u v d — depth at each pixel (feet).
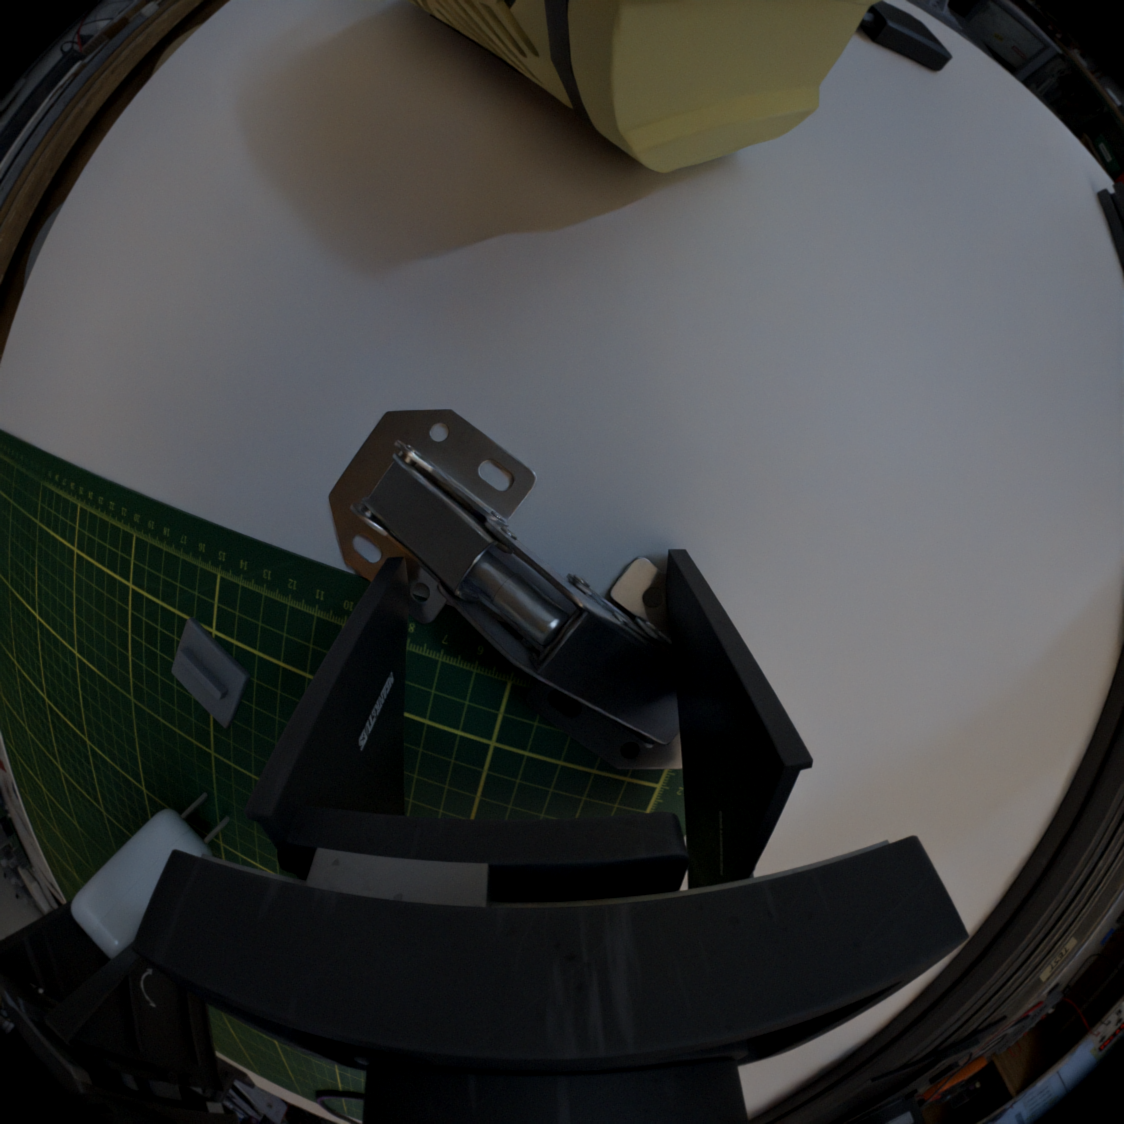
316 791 0.204
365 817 0.185
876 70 0.325
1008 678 0.429
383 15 0.339
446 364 0.413
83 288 0.403
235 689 0.435
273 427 0.424
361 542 0.434
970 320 0.381
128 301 0.407
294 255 0.401
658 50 0.175
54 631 0.462
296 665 0.442
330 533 0.434
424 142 0.381
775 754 0.199
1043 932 0.349
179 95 0.348
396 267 0.402
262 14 0.314
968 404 0.395
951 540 0.414
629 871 0.175
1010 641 0.423
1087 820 0.362
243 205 0.391
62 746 0.493
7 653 0.482
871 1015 0.517
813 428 0.408
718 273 0.394
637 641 0.352
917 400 0.398
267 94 0.363
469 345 0.410
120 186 0.377
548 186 0.387
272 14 0.318
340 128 0.377
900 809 0.452
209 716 0.457
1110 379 0.365
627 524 0.424
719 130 0.278
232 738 0.458
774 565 0.424
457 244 0.398
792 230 0.383
